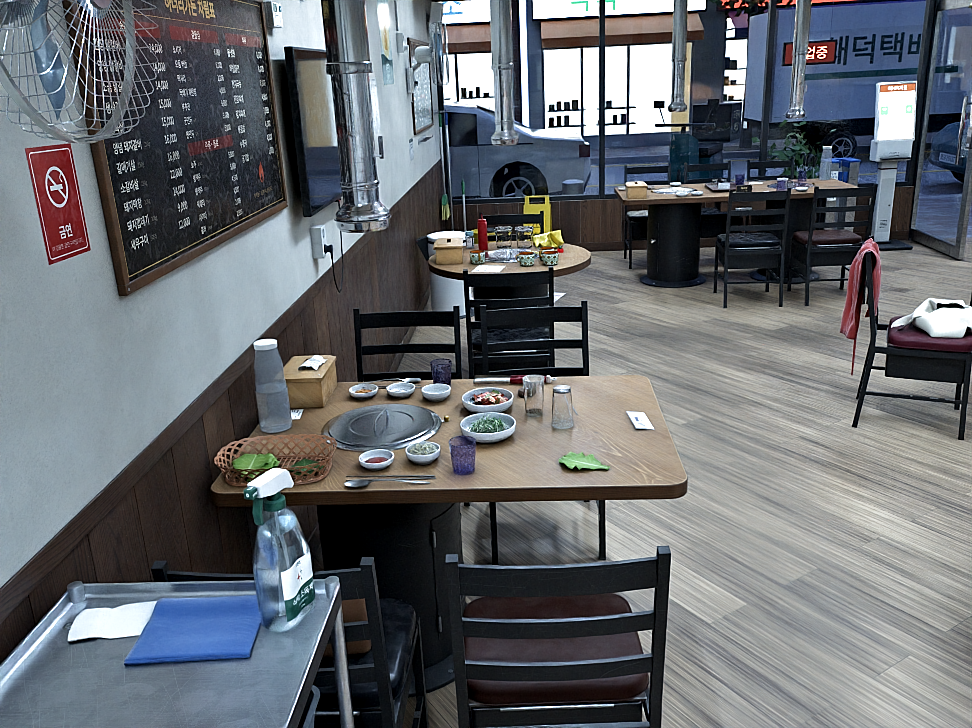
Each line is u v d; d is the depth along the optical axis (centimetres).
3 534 138.6
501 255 472.7
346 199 226.2
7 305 141.1
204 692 126.7
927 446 391.4
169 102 203.1
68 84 161.7
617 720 184.6
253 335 261.2
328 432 245.6
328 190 330.4
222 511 232.8
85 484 163.3
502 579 158.6
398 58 568.3
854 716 234.3
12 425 141.5
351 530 239.1
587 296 675.2
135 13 187.4
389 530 237.5
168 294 201.9
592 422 246.8
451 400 268.4
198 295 219.7
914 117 759.6
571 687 182.3
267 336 273.4
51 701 126.7
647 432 238.4
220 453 224.0
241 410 249.5
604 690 182.2
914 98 757.2
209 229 225.2
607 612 205.4
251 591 150.3
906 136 762.1
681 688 246.9
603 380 279.6
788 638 266.2
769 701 240.7
